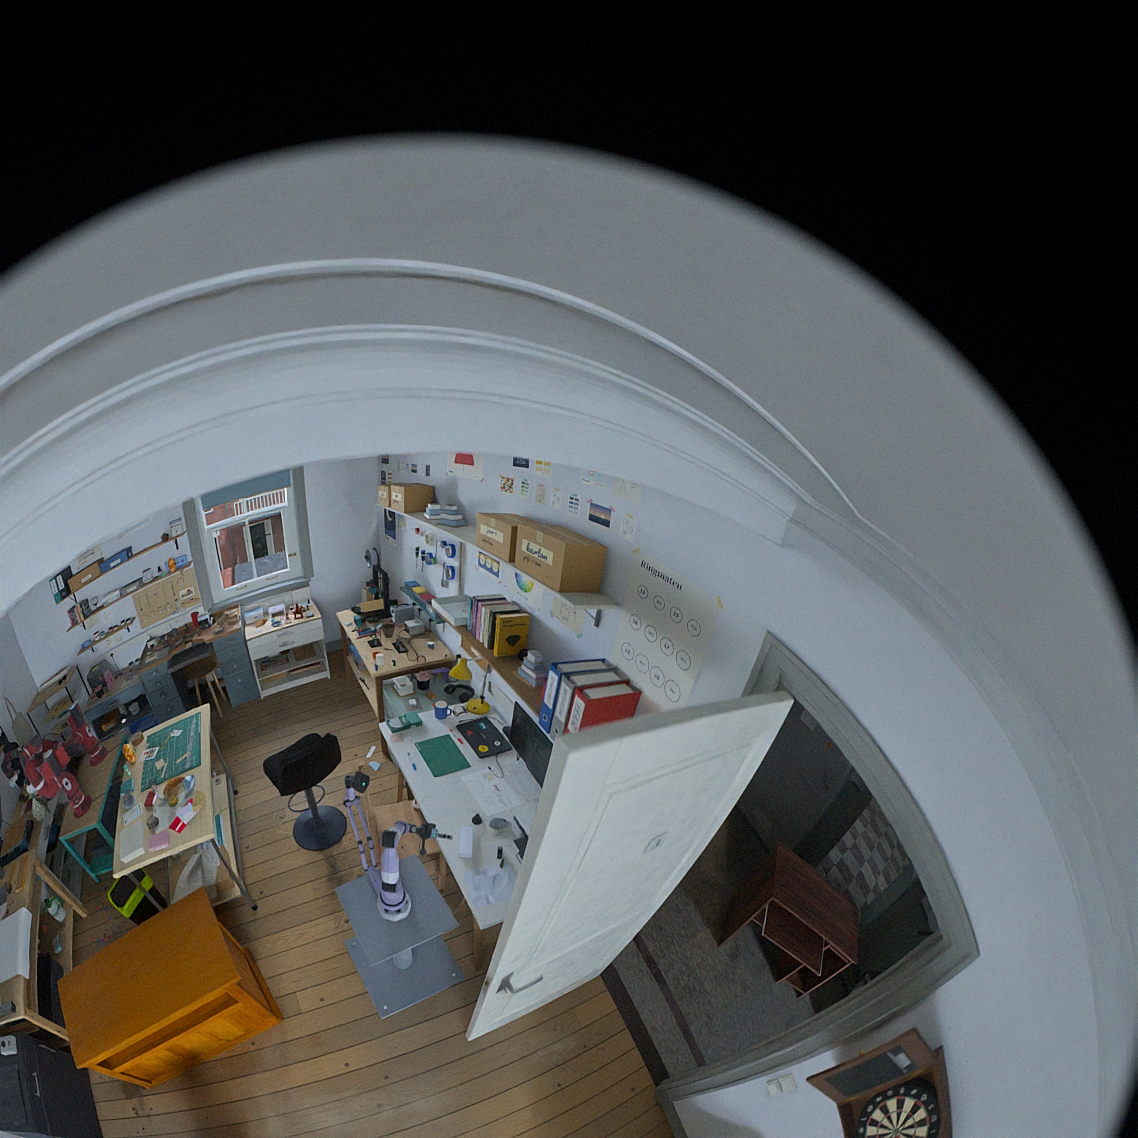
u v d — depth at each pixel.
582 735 0.649
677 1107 1.959
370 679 3.677
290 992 2.527
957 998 0.316
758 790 2.999
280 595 3.668
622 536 1.143
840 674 0.623
